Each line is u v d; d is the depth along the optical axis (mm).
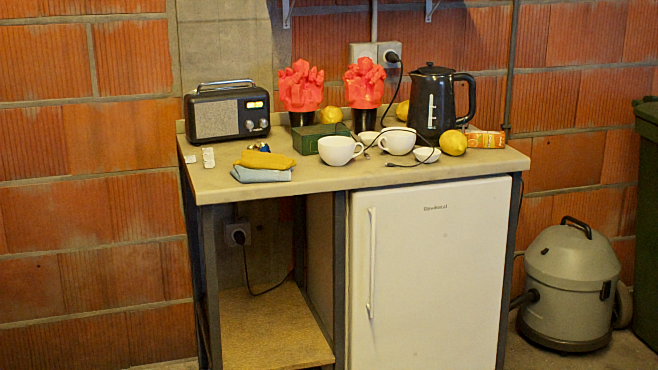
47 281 2416
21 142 2246
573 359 2675
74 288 2453
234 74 2343
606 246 2595
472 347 2271
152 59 2275
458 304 2200
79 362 2546
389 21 2456
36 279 2403
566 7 2627
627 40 2746
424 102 2174
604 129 2854
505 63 2632
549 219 2922
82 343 2525
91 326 2513
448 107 2182
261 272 2608
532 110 2730
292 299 2494
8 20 2124
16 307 2416
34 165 2280
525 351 2726
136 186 2395
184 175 2370
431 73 2150
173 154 2394
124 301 2520
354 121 2294
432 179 2020
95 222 2396
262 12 2303
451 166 2028
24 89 2198
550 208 2905
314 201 2411
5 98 2191
